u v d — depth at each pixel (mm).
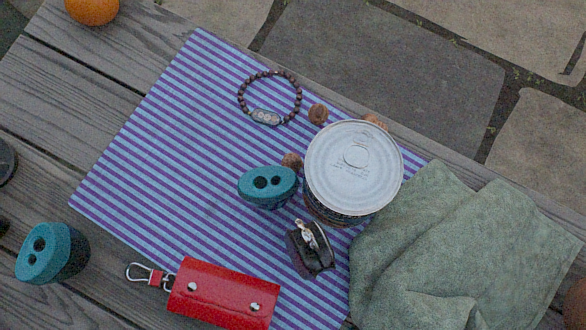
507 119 1442
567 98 1458
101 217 522
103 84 560
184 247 514
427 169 520
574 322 468
